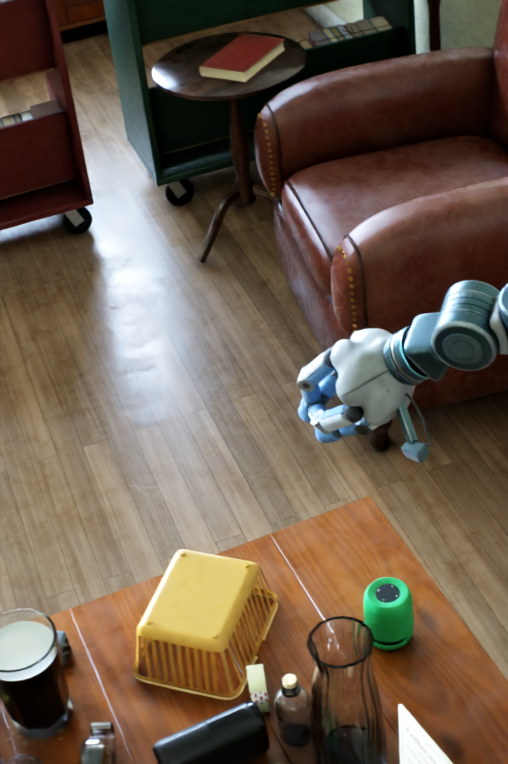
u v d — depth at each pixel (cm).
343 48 370.2
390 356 131.1
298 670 145.1
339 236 272.6
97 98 451.6
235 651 142.1
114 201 388.9
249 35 332.0
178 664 147.8
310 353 315.7
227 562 148.8
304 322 326.5
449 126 306.1
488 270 250.9
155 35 351.3
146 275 353.0
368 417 134.9
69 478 288.7
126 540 270.6
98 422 303.6
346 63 374.7
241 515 272.7
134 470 288.3
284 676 132.1
